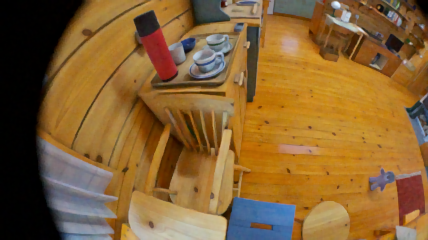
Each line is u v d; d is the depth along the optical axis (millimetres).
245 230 572
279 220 595
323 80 1748
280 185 1103
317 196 1051
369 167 1153
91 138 245
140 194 345
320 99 1562
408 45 1411
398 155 1205
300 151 1246
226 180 580
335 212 597
